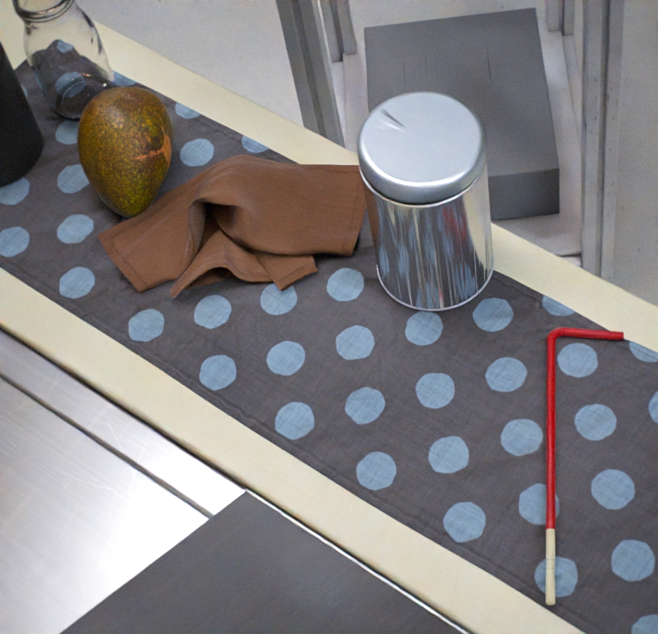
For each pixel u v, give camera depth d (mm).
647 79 2356
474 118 977
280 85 2452
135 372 1073
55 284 1125
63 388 1089
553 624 929
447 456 1002
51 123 1216
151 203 1137
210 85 1217
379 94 2079
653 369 1017
